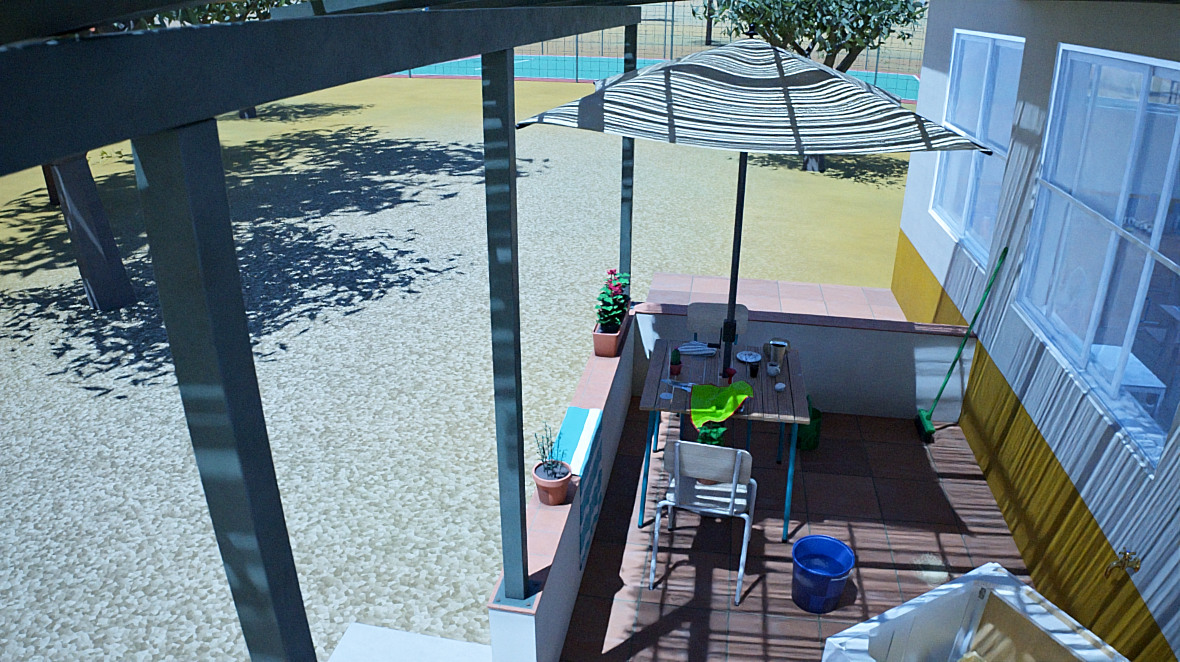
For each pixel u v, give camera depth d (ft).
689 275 24.838
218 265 2.786
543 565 9.075
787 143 9.137
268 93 2.999
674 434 15.821
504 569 8.386
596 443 12.110
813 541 11.467
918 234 20.887
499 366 7.397
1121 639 8.567
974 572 7.714
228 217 2.821
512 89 6.503
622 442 15.527
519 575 8.382
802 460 14.922
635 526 13.028
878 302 22.835
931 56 20.211
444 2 4.524
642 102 9.577
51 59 1.910
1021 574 11.680
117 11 1.942
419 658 10.229
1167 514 7.980
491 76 6.342
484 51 5.671
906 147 8.705
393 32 4.096
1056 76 12.059
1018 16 13.710
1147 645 7.959
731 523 13.120
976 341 15.463
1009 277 13.846
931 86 20.142
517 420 7.610
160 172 2.565
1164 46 8.538
